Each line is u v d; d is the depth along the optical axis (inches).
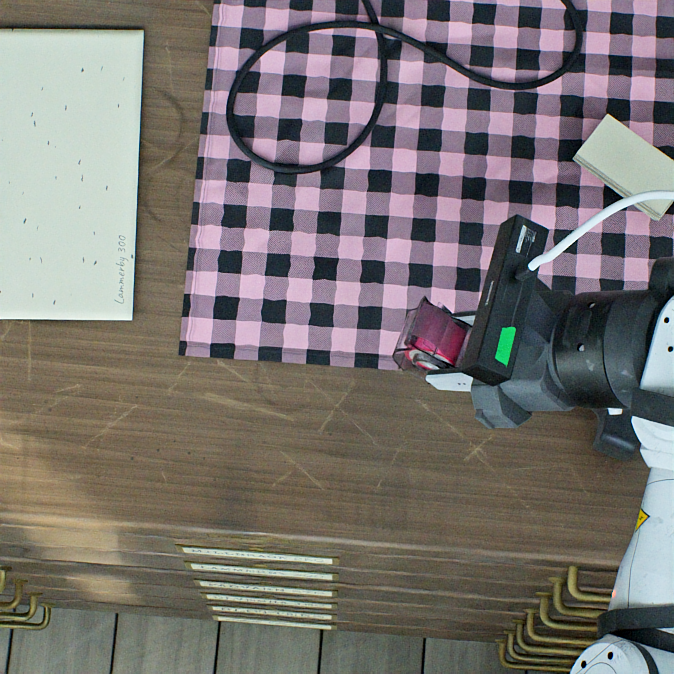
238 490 60.00
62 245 62.04
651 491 48.27
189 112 63.67
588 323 50.28
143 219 62.58
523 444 60.46
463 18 64.64
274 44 64.04
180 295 61.84
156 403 60.80
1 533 67.17
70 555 71.43
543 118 63.61
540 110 63.69
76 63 63.89
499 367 49.44
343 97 63.80
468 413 60.74
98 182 62.67
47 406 60.76
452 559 65.08
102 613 94.19
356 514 59.80
